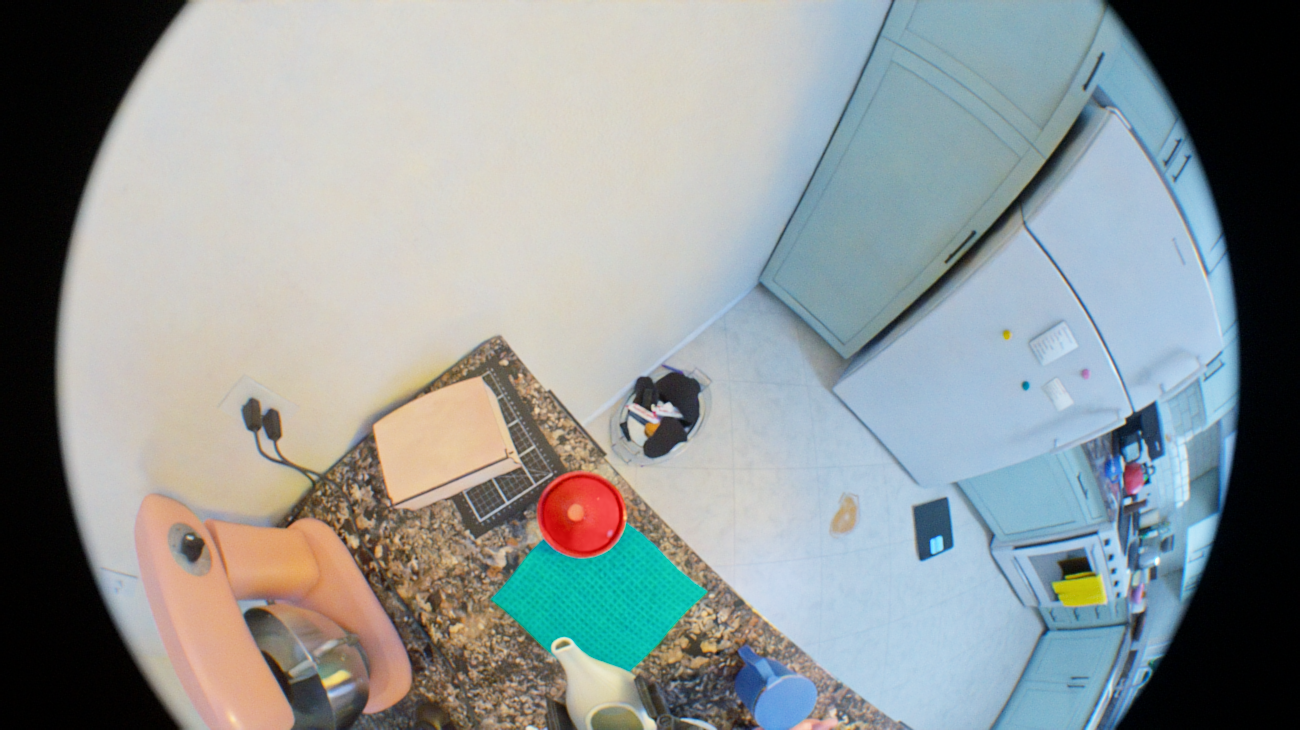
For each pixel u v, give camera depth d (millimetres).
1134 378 325
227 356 204
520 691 345
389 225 301
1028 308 626
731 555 1269
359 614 326
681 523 1312
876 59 643
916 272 1043
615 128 428
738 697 364
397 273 354
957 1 305
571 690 189
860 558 1278
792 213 1337
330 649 205
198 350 163
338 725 147
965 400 980
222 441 232
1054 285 518
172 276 104
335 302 304
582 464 502
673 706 355
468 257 426
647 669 381
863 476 1445
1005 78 374
